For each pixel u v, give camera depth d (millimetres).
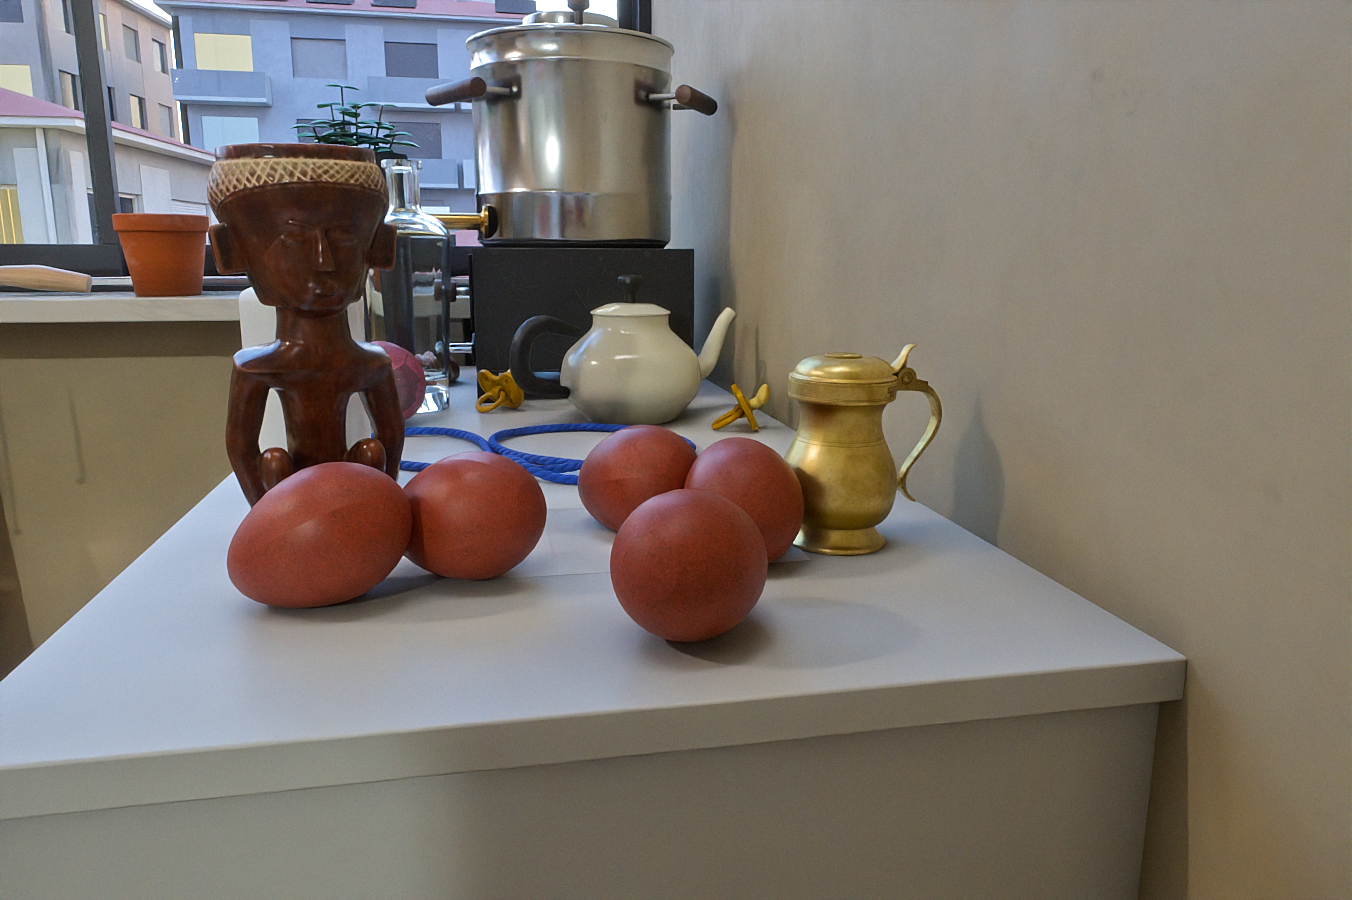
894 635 385
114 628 389
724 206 1029
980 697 350
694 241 1179
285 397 489
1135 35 382
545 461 681
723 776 349
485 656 364
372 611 408
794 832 360
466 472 423
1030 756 375
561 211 944
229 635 382
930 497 574
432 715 318
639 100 953
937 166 550
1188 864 369
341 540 388
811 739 353
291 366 479
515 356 799
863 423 479
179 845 313
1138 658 364
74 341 1320
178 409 1364
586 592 432
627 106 944
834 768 358
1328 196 298
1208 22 344
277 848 320
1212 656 353
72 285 1220
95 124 1312
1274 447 322
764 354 903
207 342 1354
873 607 415
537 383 812
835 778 358
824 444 480
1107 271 404
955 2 522
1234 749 344
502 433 770
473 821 332
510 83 931
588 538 511
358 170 463
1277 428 320
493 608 412
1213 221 345
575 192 939
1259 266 325
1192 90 352
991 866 381
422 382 821
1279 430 319
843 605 417
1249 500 333
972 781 371
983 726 367
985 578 453
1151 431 381
